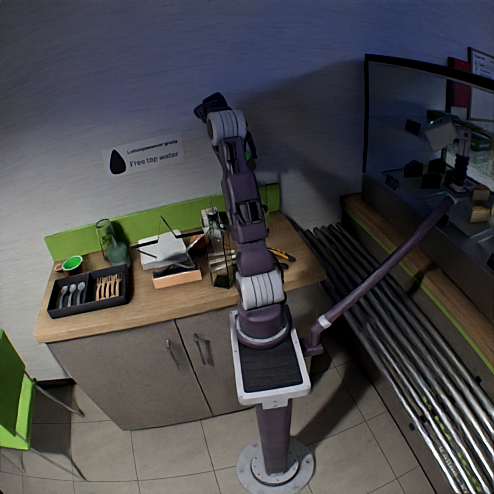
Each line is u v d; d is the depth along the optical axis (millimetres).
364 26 1001
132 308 934
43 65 781
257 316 661
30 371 1500
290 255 1091
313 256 1075
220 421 1464
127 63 891
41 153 953
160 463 1248
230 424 1446
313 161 1295
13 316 1269
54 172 1010
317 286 1066
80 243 1173
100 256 1181
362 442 1263
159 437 1380
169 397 1210
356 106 1202
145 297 972
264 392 602
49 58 776
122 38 833
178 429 1425
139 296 978
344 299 667
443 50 1117
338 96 1160
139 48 873
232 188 609
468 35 1079
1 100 779
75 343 920
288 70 1056
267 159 1237
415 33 1048
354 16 969
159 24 843
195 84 1004
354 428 1341
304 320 1148
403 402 693
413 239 616
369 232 1268
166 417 1305
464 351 780
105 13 757
